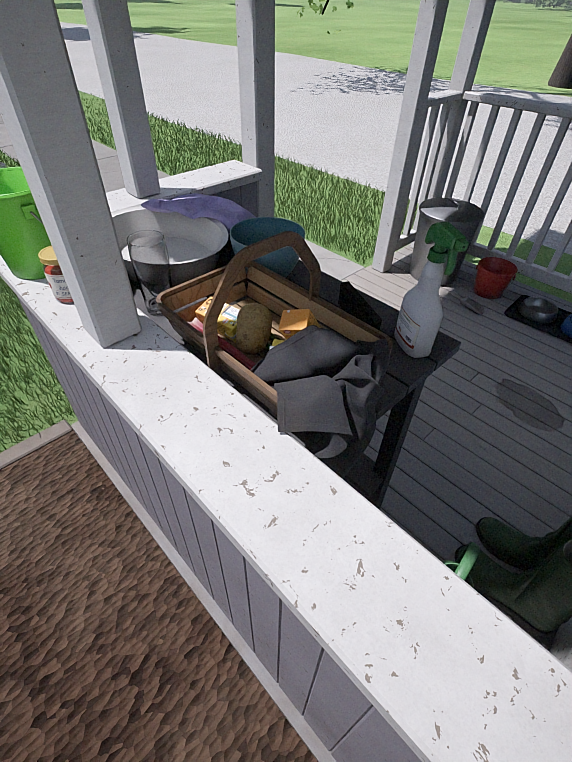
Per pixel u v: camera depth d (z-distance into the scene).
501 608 1.191
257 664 1.085
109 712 1.014
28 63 0.479
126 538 1.331
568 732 0.373
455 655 0.415
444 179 2.496
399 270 2.597
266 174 1.548
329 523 0.515
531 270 2.349
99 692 1.042
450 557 1.296
